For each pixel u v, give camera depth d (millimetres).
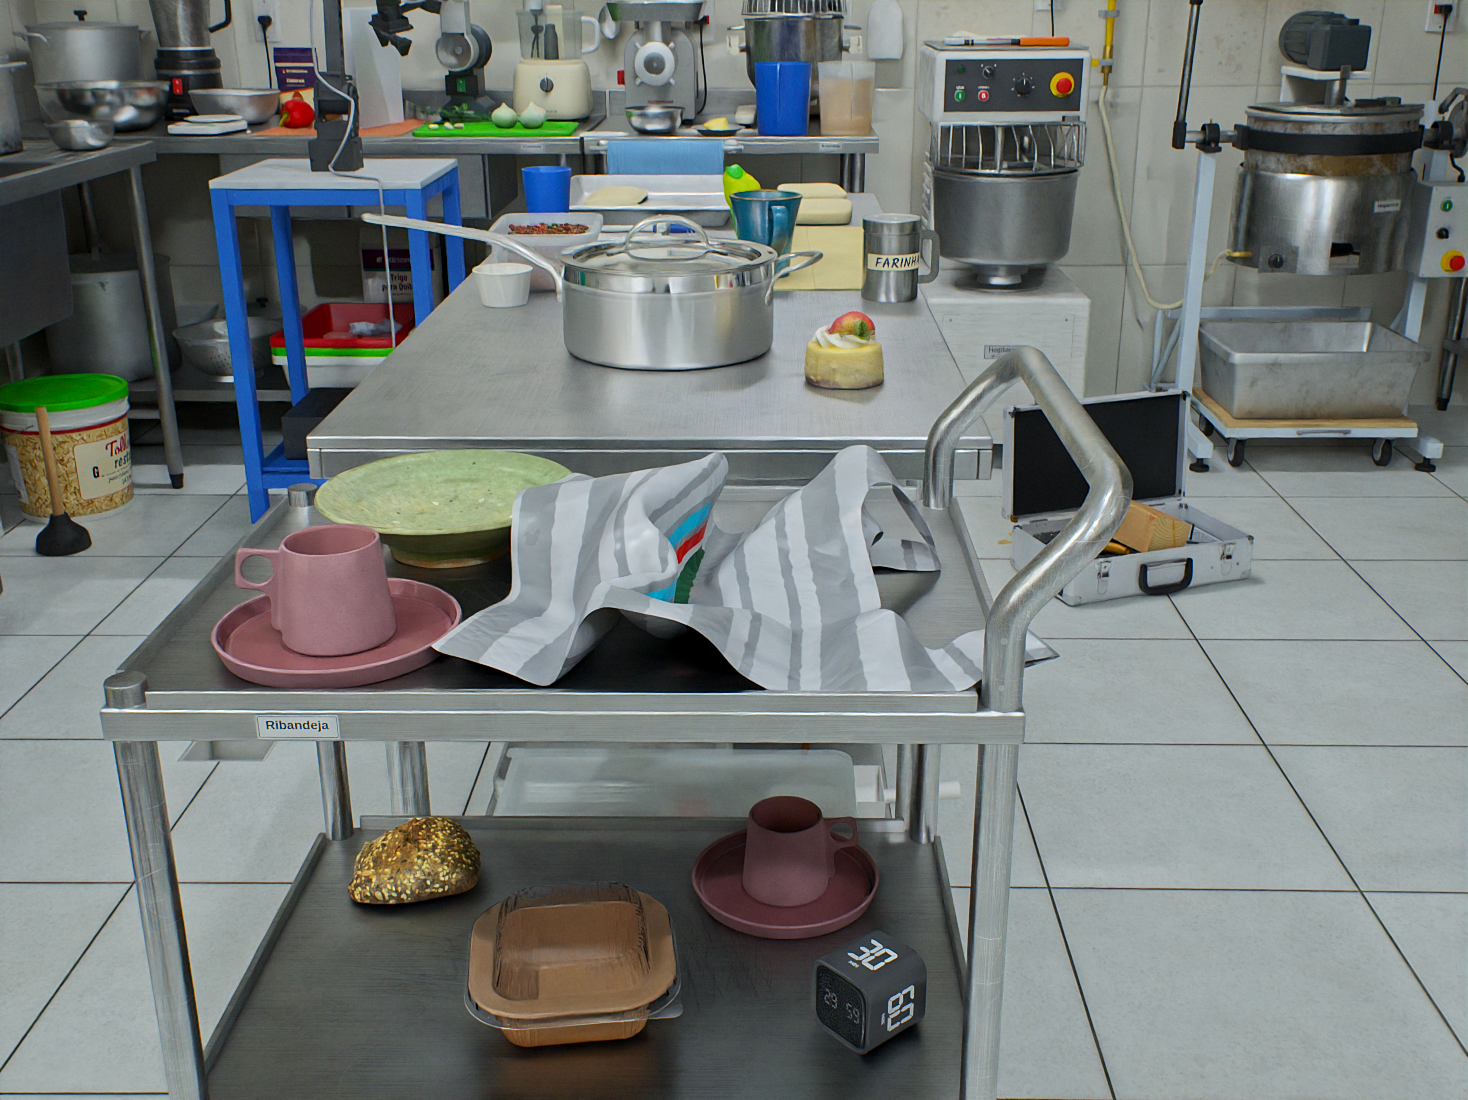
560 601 1054
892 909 1278
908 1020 1119
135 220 3754
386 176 3281
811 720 915
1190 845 2342
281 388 4108
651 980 1105
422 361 1587
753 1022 1141
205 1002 1996
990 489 3972
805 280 1991
